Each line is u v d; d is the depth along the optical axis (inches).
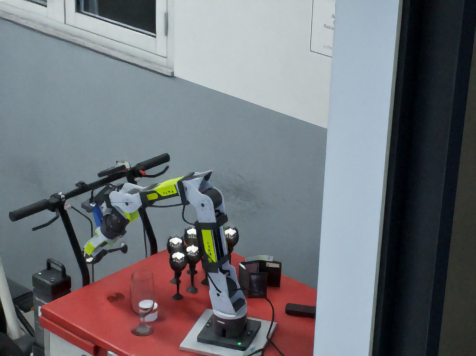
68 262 190.13
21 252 198.22
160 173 151.15
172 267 138.11
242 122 154.97
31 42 179.87
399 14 92.50
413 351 104.51
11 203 195.99
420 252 100.74
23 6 179.47
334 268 104.66
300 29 143.83
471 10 89.86
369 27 94.50
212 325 132.99
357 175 99.78
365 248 101.55
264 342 131.25
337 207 102.33
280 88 148.78
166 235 171.95
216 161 160.41
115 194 131.77
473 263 114.81
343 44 96.74
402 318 104.24
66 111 179.11
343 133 99.47
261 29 148.05
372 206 99.67
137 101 167.64
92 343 133.29
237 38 151.22
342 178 100.99
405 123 96.78
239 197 159.46
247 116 154.05
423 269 101.06
